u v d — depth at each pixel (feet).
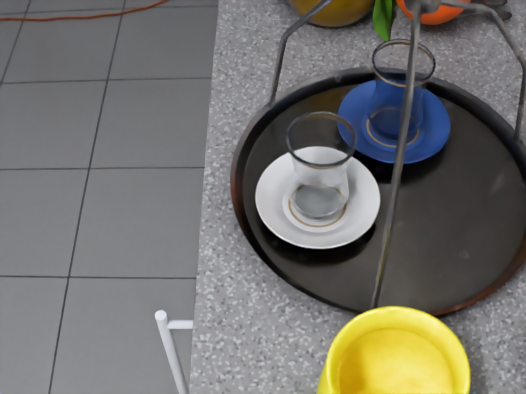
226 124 2.486
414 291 2.082
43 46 7.207
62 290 5.544
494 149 2.390
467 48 2.703
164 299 5.491
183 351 5.238
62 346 5.265
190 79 6.865
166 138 6.434
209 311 2.070
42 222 5.923
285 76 2.619
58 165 6.277
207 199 2.301
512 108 2.518
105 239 5.816
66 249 5.766
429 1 1.712
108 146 6.393
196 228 5.867
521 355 1.968
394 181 1.714
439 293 2.076
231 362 1.977
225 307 2.077
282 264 2.142
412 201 2.269
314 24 2.787
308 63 2.658
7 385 5.080
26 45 7.226
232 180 2.274
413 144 2.384
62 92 6.806
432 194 2.284
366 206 2.210
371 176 2.258
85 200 6.048
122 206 6.006
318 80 2.535
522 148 2.341
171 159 6.292
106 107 6.674
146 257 5.712
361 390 1.890
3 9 7.598
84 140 6.441
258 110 2.522
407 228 2.210
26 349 5.250
